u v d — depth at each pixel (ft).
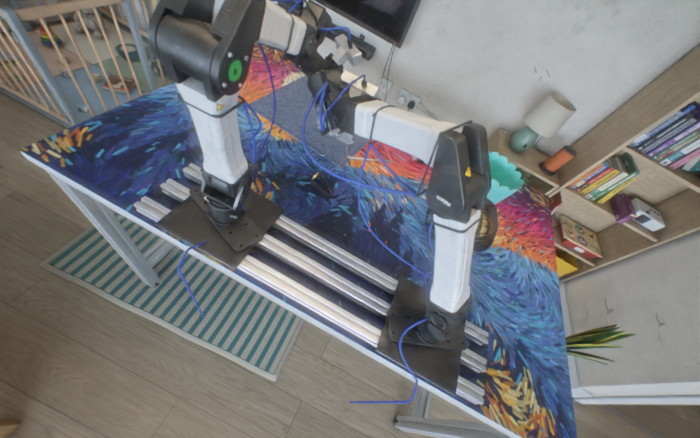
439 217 1.350
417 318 2.025
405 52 5.389
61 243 4.196
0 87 5.255
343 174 2.872
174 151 2.364
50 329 3.614
